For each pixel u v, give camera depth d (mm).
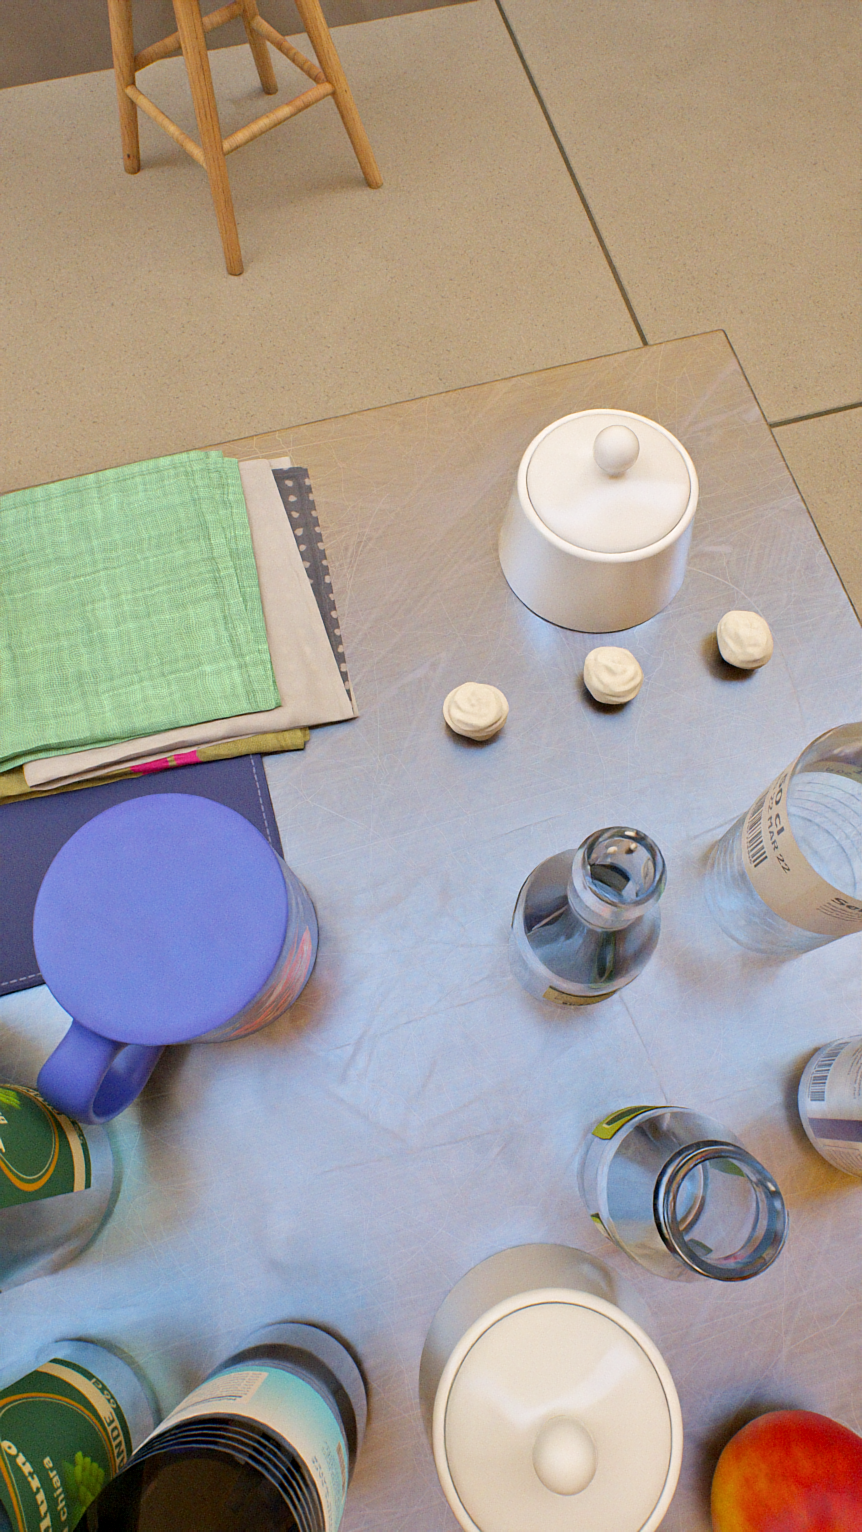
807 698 495
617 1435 328
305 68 1618
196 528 506
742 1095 431
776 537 527
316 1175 418
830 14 1908
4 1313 400
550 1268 376
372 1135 424
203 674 478
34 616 487
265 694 475
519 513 470
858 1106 354
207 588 494
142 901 353
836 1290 405
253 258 1688
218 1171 418
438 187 1747
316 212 1724
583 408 554
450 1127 425
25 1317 399
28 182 1742
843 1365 396
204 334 1631
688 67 1855
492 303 1659
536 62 1855
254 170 1756
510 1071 433
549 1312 346
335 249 1696
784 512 532
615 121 1805
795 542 526
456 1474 330
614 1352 340
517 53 1867
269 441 544
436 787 477
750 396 558
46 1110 374
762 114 1815
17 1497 278
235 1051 435
